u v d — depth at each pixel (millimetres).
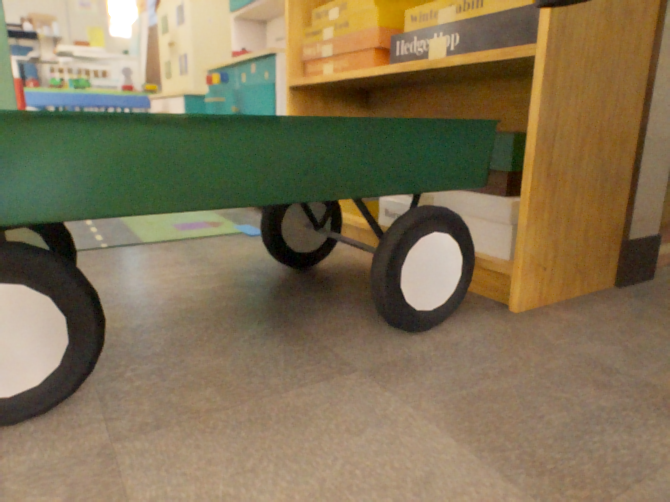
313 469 468
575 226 898
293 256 1082
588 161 875
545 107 785
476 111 1261
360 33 1192
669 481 458
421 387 617
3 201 472
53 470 463
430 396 597
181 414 554
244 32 2154
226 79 1901
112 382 619
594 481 457
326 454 490
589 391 612
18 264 492
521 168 890
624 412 568
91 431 521
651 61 908
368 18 1166
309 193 643
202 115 541
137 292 945
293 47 1468
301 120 609
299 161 623
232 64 1857
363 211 780
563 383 631
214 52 2238
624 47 857
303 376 640
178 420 542
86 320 537
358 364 674
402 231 706
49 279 509
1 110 448
